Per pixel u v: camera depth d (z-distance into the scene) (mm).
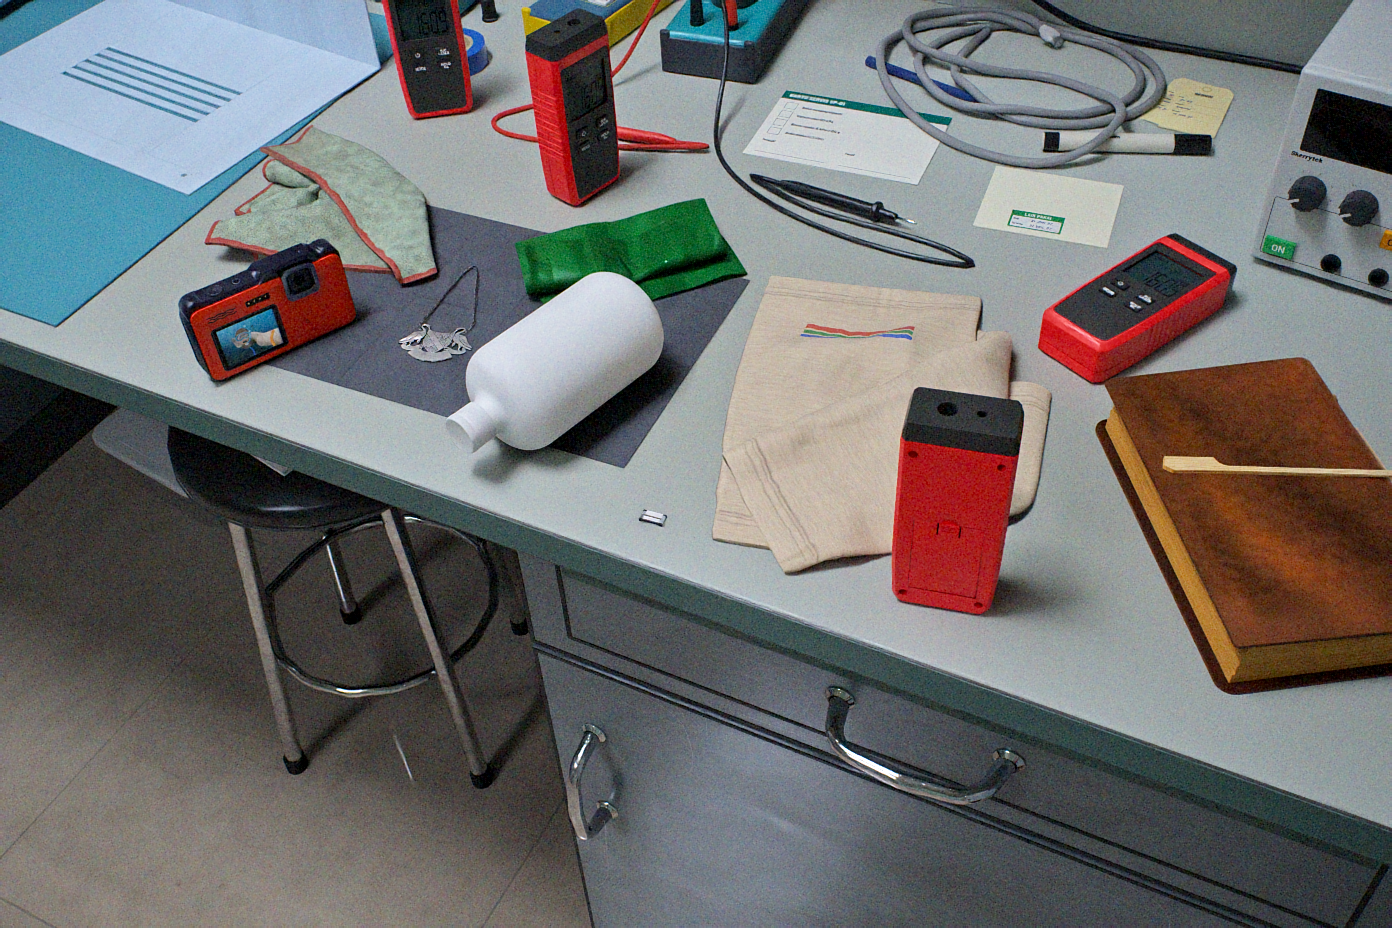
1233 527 772
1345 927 797
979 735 837
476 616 1967
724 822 1061
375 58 1256
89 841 1739
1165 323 922
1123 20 1234
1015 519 836
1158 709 735
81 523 2137
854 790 944
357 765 1799
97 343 1002
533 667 1898
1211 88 1171
